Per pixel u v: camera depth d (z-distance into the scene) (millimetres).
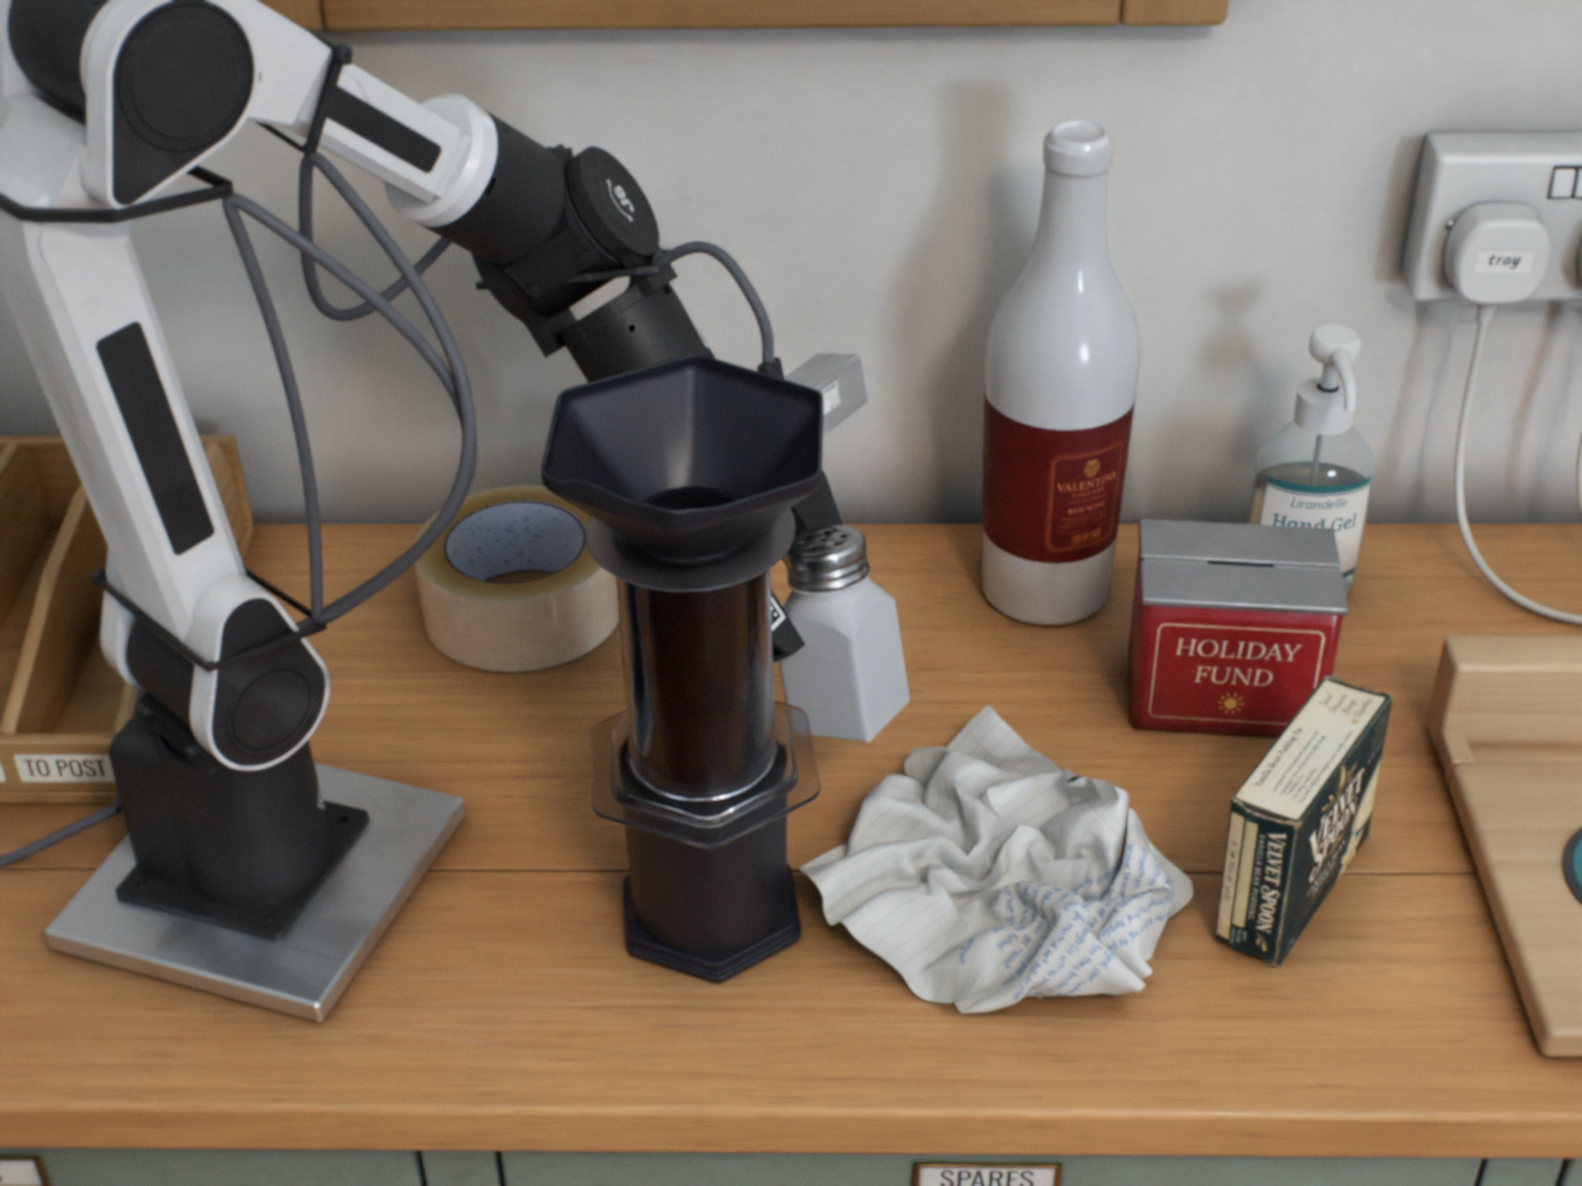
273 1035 940
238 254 1183
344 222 1169
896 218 1161
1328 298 1185
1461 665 1043
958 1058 923
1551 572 1208
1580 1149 905
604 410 871
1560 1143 903
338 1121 910
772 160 1141
